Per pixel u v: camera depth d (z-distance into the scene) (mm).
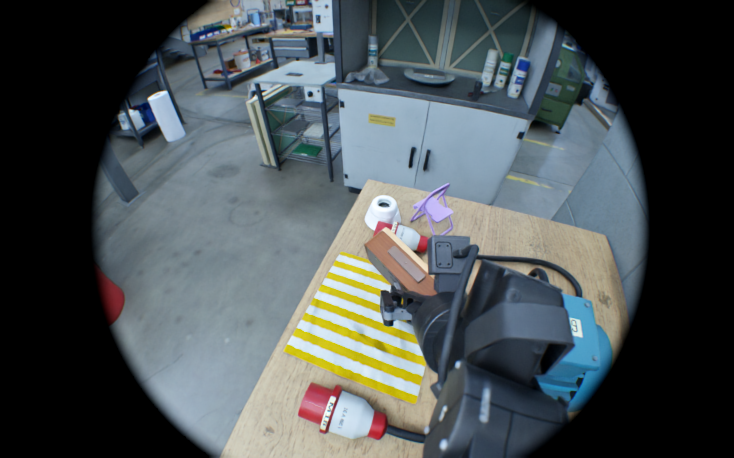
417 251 546
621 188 564
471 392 99
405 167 1619
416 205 567
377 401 350
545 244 566
